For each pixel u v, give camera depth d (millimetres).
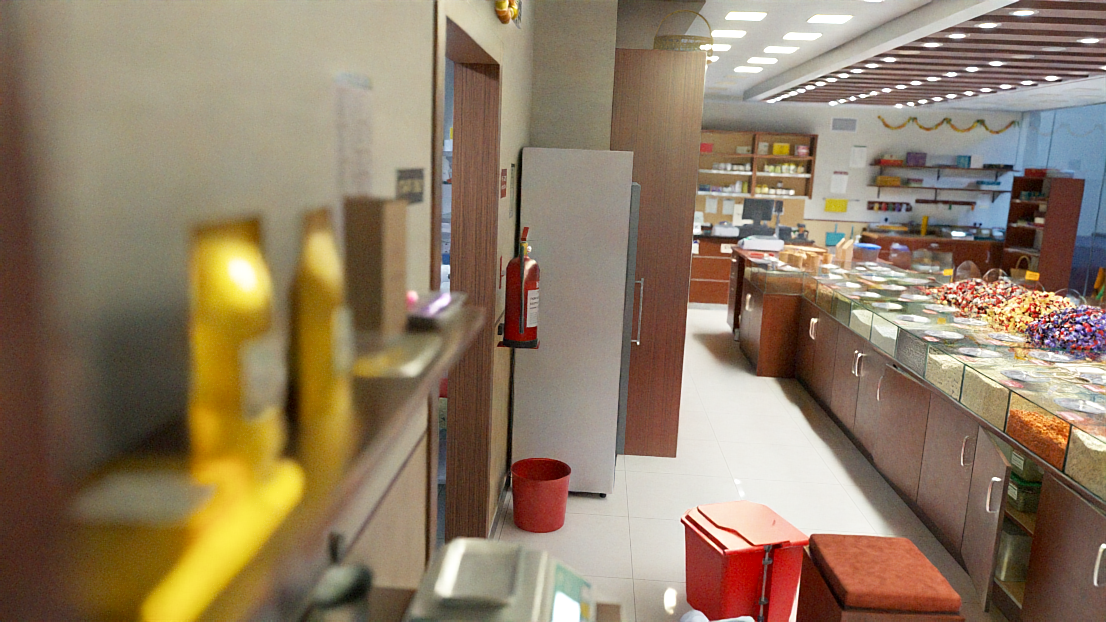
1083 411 2961
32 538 212
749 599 3015
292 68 1069
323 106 1194
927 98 9002
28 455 209
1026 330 4390
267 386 705
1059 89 8073
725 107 11189
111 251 693
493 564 1462
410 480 1923
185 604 467
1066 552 2797
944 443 3827
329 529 626
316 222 836
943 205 11247
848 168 11235
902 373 4324
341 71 1263
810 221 11398
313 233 818
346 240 1134
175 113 784
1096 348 4055
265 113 992
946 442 3807
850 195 11300
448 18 2047
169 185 780
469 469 3328
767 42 6284
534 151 3895
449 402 3281
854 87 8181
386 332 1159
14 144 198
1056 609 2838
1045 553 2936
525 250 3447
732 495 4329
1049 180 10089
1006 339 4252
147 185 742
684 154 4517
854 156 11200
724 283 9722
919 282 6263
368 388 933
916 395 4156
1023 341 4179
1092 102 9259
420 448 2018
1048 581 2903
